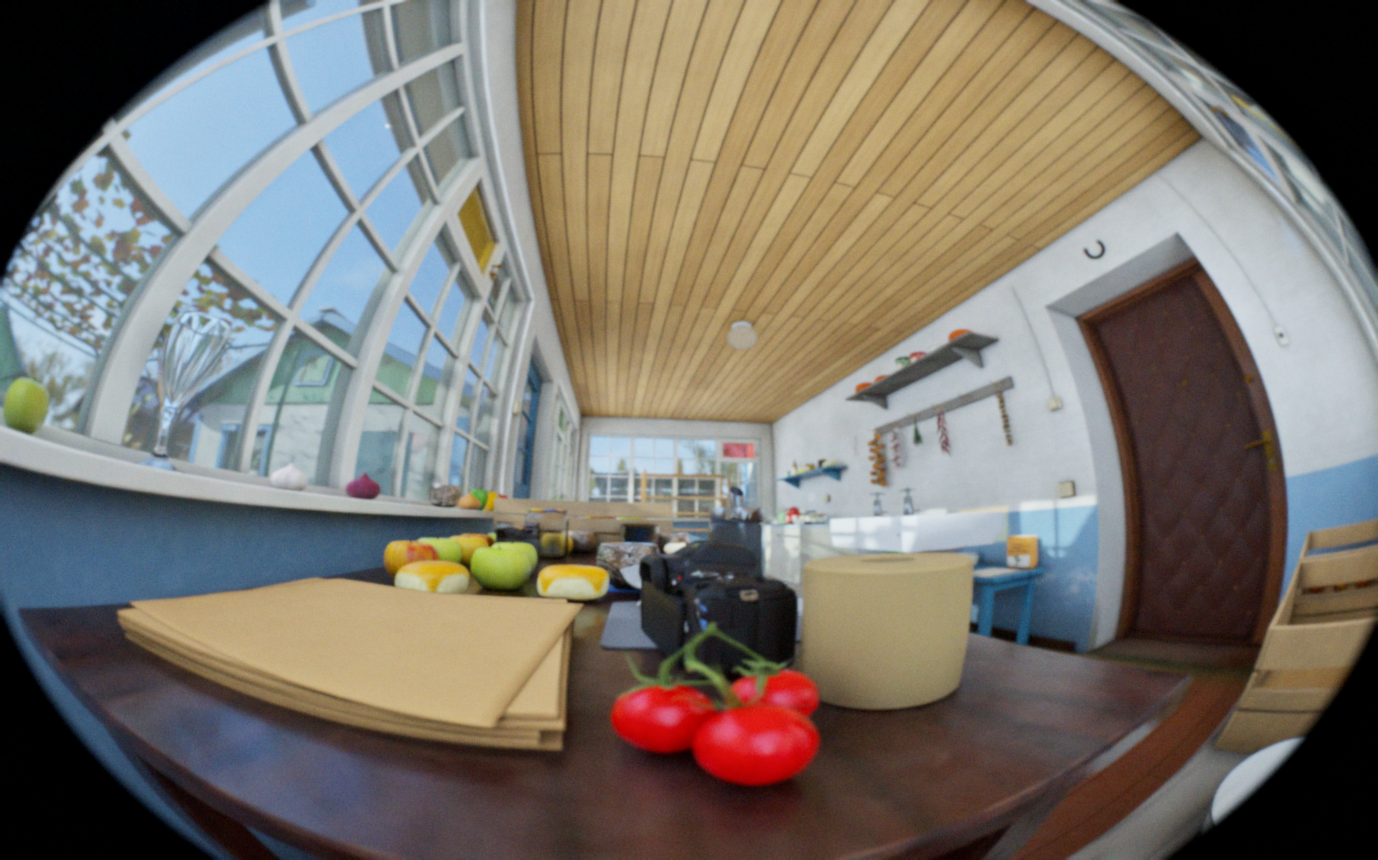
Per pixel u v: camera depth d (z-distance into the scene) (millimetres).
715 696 174
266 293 375
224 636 104
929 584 154
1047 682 129
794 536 3190
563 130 1004
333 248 490
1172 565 1043
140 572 156
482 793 72
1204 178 401
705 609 203
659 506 1145
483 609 280
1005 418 1823
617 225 1631
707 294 2292
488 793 73
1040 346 1637
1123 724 66
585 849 51
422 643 177
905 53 537
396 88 365
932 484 2486
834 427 3862
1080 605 1270
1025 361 1747
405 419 926
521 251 1503
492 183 1046
